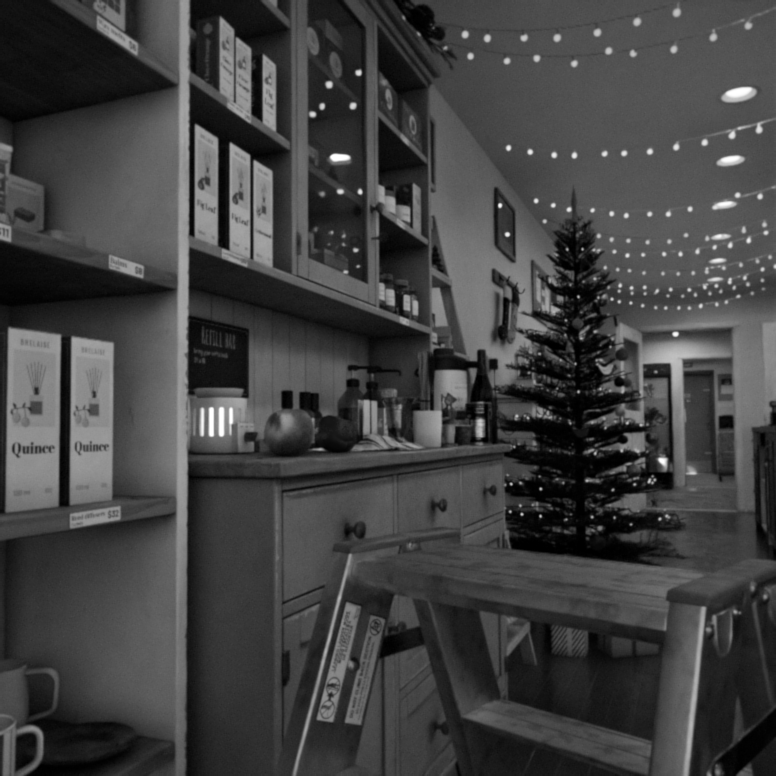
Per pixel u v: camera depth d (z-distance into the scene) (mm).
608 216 5409
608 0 2693
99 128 1151
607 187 4764
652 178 4601
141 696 1076
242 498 1100
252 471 1081
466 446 2011
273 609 1073
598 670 2821
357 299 1935
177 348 1078
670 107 3591
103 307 1133
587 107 3583
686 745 548
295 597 1141
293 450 1236
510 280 4653
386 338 2508
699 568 4881
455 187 3611
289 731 801
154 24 1118
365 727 1365
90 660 1115
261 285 1620
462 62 3137
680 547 5761
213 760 1101
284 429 1223
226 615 1102
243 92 1505
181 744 1060
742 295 8301
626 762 834
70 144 1172
